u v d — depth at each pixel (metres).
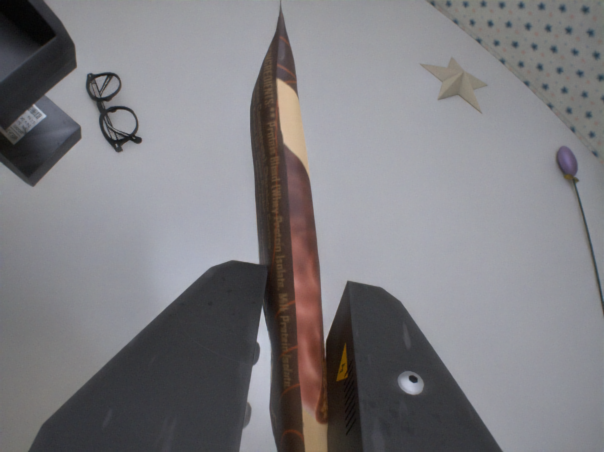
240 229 0.429
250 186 0.453
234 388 0.072
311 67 0.555
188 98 0.494
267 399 0.359
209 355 0.078
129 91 0.484
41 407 0.316
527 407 0.394
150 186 0.432
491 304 0.442
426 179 0.502
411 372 0.083
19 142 0.112
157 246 0.404
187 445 0.060
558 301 0.460
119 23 0.538
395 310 0.102
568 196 0.544
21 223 0.386
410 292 0.431
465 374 0.400
